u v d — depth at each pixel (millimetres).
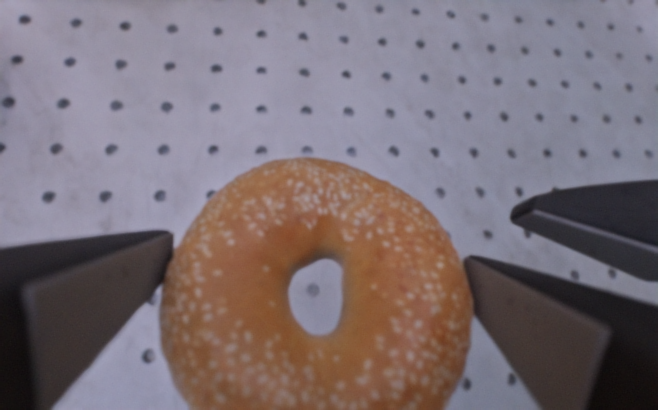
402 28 418
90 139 329
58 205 310
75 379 57
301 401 66
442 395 73
